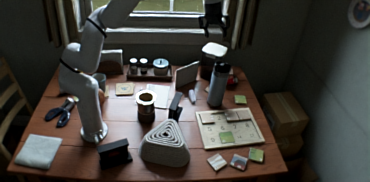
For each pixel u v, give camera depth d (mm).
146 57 1595
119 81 1378
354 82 1044
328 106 1243
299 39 1571
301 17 1475
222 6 1484
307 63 1481
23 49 1506
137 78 1395
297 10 1446
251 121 1150
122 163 928
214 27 1569
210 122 1127
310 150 1380
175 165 918
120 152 920
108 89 1307
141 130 1086
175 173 905
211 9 987
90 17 870
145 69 1411
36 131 1021
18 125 1914
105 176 871
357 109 1014
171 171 912
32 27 1421
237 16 1300
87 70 867
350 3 1041
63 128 1056
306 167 1314
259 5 1422
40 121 1075
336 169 1118
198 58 1619
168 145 905
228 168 929
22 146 939
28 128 1029
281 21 1488
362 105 983
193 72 1376
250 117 1158
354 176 992
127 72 1403
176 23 1541
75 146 980
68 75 895
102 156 882
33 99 1762
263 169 920
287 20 1485
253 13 1372
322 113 1295
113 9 782
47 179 1534
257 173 905
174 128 976
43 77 1646
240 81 1431
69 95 1250
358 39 1020
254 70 1701
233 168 928
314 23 1396
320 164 1260
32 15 1376
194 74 1392
